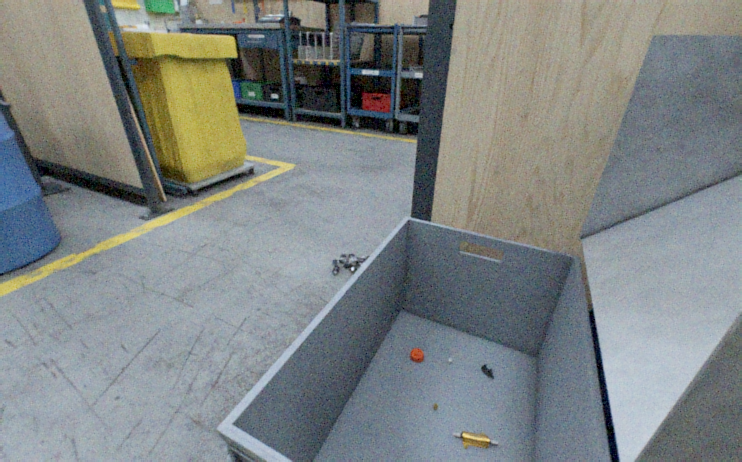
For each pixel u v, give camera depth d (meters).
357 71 2.957
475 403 0.724
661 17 0.554
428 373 0.788
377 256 0.687
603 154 0.669
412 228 0.842
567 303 0.656
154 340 0.869
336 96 3.196
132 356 0.823
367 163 2.274
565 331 0.619
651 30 0.566
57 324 0.909
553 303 0.759
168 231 1.376
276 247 1.289
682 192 0.513
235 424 0.377
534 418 0.698
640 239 0.495
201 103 1.647
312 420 0.570
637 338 0.358
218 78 1.704
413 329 0.912
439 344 0.868
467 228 0.867
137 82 1.549
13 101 1.661
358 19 3.477
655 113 0.488
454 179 0.827
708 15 0.530
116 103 1.297
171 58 1.475
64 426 0.669
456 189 0.836
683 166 0.499
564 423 0.492
